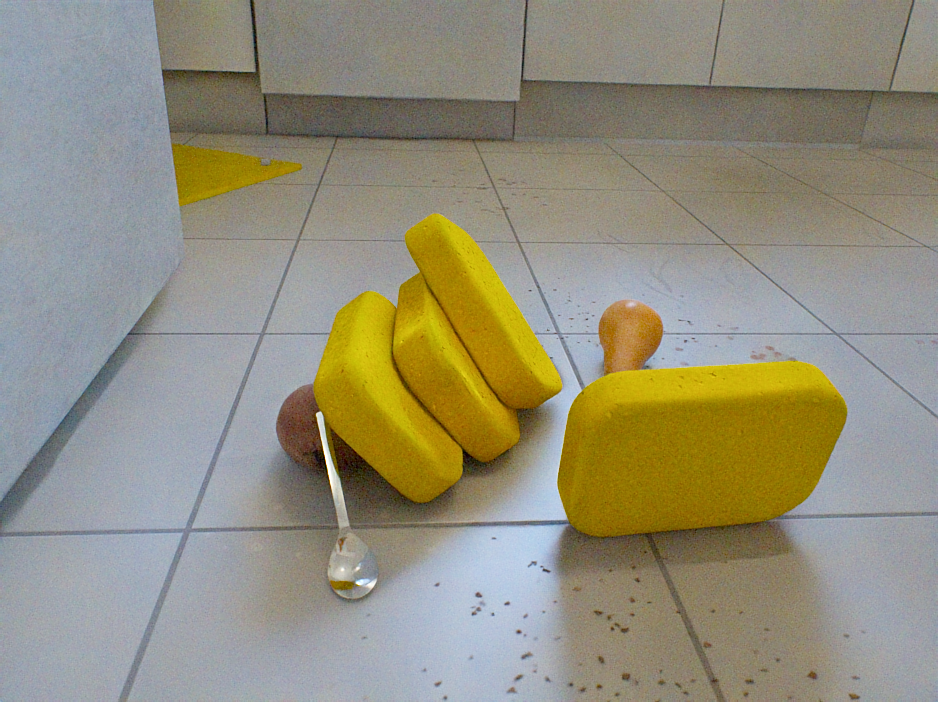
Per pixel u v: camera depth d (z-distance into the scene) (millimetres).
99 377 736
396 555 526
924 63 1826
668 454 503
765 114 1914
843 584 517
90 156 633
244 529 545
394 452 535
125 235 713
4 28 495
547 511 576
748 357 830
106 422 664
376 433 528
